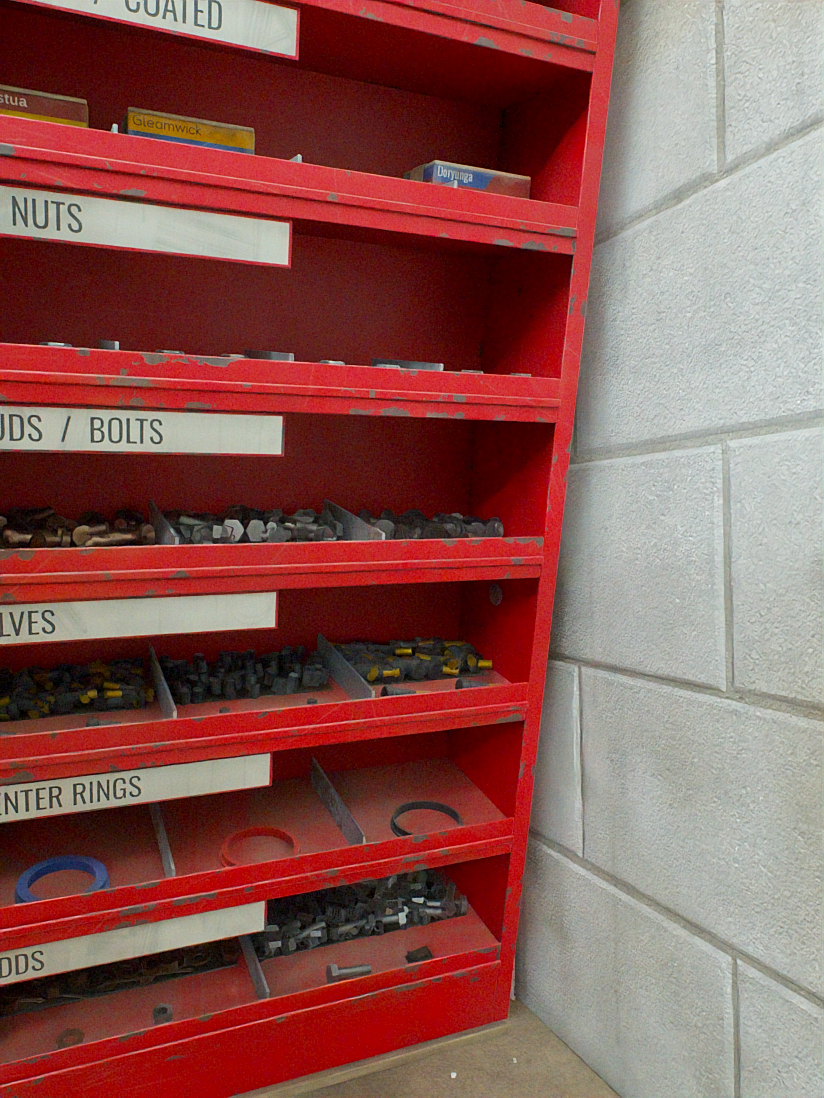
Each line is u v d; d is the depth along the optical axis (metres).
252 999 0.826
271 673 0.821
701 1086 0.705
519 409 0.757
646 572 0.753
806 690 0.599
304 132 0.809
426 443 0.933
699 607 0.693
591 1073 0.846
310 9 0.653
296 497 0.889
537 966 0.940
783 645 0.617
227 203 0.622
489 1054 0.880
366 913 0.933
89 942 0.717
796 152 0.597
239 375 0.654
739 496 0.652
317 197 0.643
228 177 0.616
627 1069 0.796
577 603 0.851
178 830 0.841
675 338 0.714
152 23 0.582
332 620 0.937
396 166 0.851
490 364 0.919
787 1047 0.623
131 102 0.746
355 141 0.830
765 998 0.641
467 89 0.819
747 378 0.642
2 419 0.601
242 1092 0.808
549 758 0.905
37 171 0.570
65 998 0.808
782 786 0.621
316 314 0.853
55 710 0.739
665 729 0.737
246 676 0.837
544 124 0.812
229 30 0.602
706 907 0.695
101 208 0.595
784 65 0.603
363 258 0.859
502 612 0.908
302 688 0.837
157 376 0.630
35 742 0.656
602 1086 0.826
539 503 0.836
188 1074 0.780
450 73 0.776
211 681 0.791
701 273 0.684
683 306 0.704
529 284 0.843
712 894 0.689
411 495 0.941
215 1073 0.791
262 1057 0.808
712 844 0.688
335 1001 0.823
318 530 0.796
